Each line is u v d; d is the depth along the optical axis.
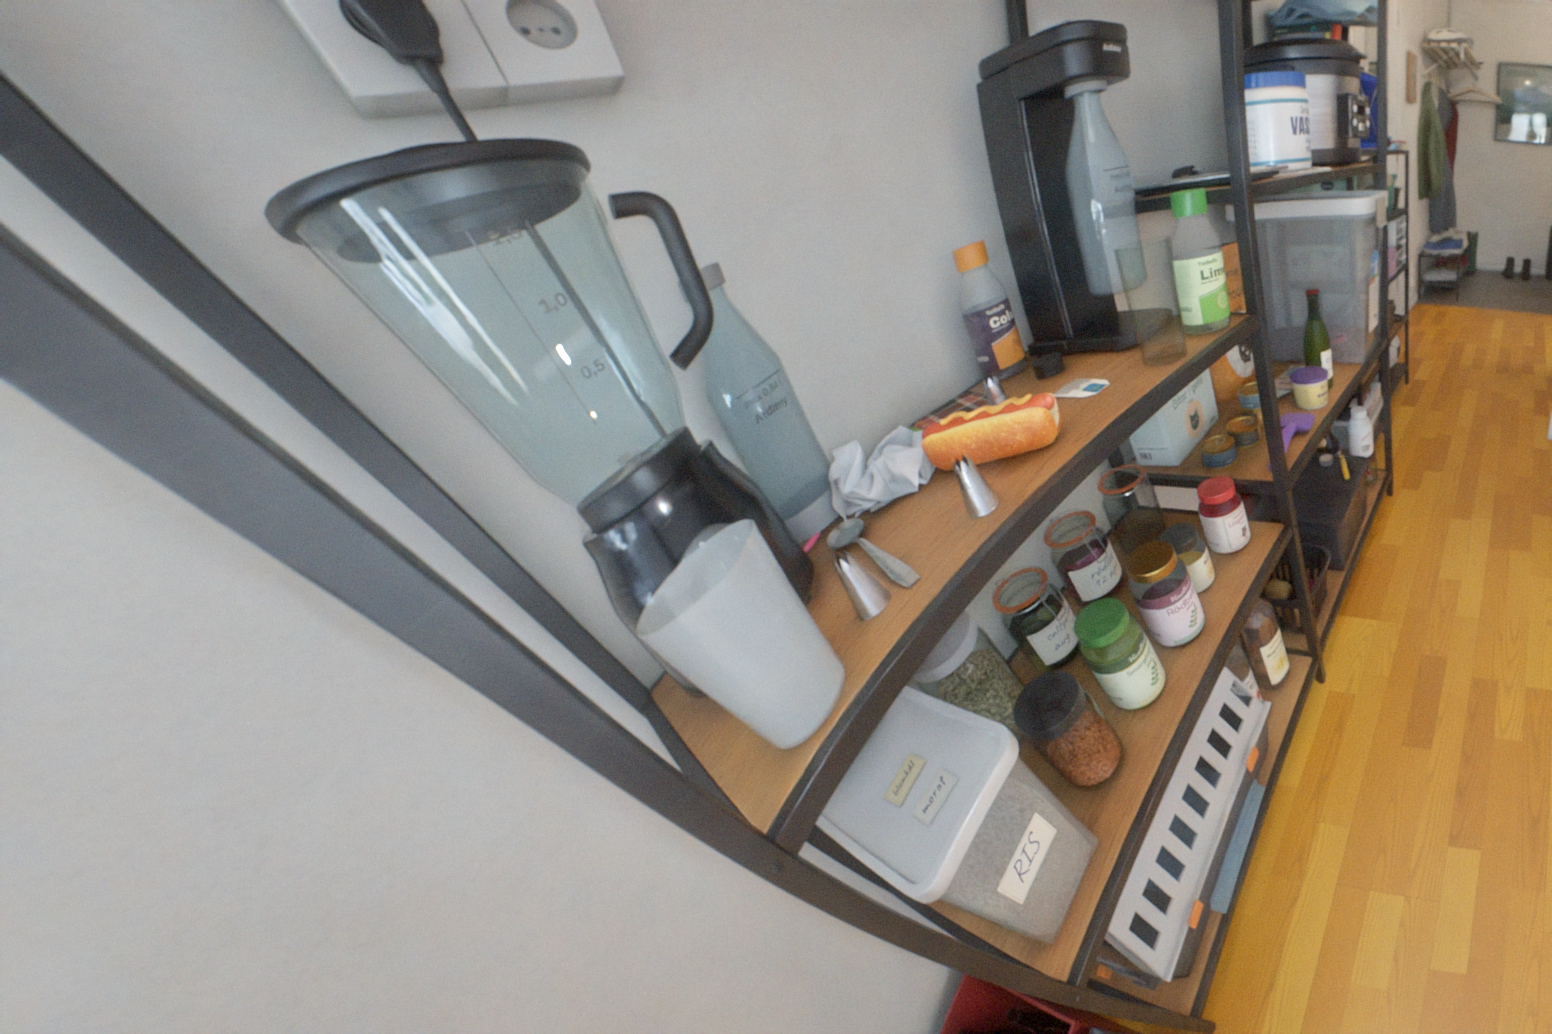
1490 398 2.471
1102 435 0.445
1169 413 0.904
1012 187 0.466
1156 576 0.662
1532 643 1.403
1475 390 2.533
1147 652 0.643
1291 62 0.789
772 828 0.151
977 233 0.523
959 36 0.348
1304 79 0.703
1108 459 0.914
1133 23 0.628
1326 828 1.028
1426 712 1.243
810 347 0.334
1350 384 1.228
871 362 0.422
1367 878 0.957
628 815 0.145
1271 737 1.067
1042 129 0.439
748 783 0.163
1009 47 0.340
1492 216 4.291
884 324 0.426
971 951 0.283
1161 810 0.668
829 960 0.337
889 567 0.299
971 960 0.281
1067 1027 0.667
